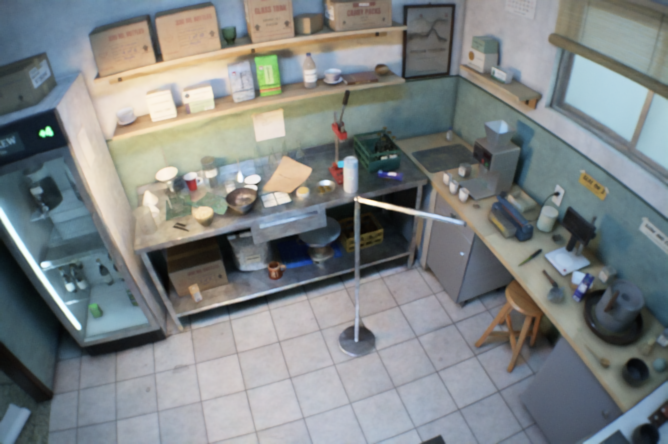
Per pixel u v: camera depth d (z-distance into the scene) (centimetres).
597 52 160.8
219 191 259.1
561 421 181.3
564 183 213.8
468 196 248.0
